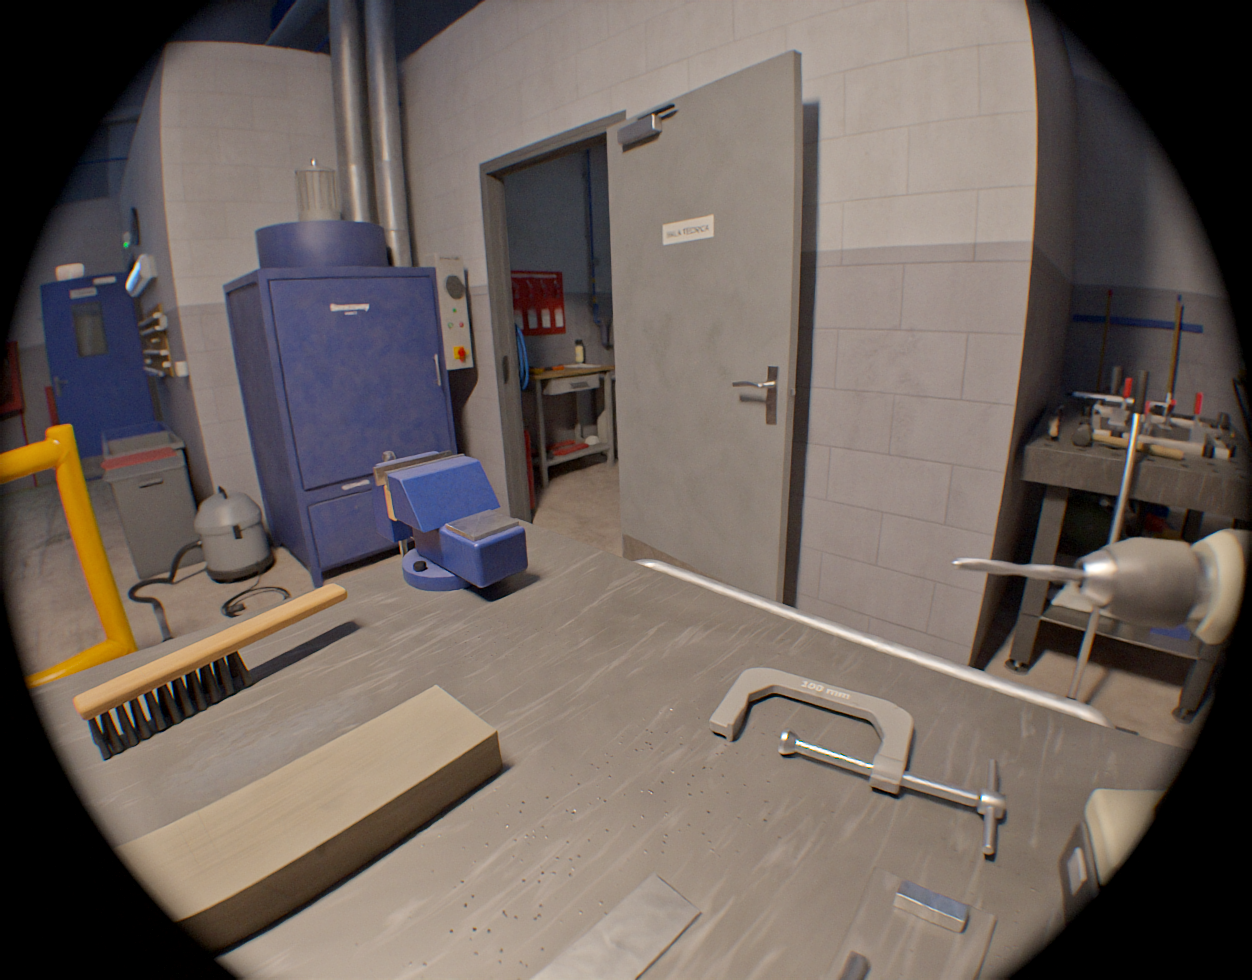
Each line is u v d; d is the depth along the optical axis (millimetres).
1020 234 1364
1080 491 2880
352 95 2884
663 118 1908
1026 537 2971
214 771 417
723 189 1769
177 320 2748
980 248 1441
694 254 1933
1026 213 1340
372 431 2757
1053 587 1946
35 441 4743
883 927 286
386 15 2766
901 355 1665
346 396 2629
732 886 330
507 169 2747
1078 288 3350
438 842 366
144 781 396
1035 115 1254
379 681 546
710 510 2131
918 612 1809
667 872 342
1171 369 2924
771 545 1917
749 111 1620
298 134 2897
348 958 280
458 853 358
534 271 4298
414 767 386
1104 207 3108
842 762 410
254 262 2880
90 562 1420
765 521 1917
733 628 623
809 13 1568
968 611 1691
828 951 283
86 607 2453
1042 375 2142
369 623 655
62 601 2496
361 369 2660
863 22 1472
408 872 342
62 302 4387
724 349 1911
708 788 410
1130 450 1367
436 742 411
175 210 2532
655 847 361
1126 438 1631
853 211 1655
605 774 427
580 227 4574
